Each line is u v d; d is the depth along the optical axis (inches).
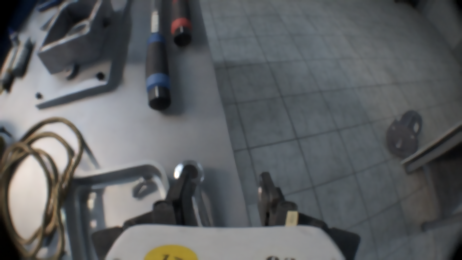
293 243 3.21
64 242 7.22
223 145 10.97
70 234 7.38
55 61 10.93
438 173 40.31
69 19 13.48
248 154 48.72
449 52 87.53
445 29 90.93
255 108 54.29
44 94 10.93
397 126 46.61
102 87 11.70
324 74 61.65
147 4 16.52
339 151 50.43
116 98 11.82
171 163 10.35
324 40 69.51
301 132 52.12
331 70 62.78
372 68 65.81
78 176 8.56
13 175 8.67
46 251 7.17
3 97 11.27
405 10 100.22
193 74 12.91
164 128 11.17
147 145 10.66
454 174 40.27
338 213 43.38
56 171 9.39
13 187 8.32
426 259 36.21
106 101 11.69
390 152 51.18
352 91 59.69
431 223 37.65
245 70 59.76
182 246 3.05
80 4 13.00
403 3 106.36
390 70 66.88
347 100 57.91
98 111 11.34
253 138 50.57
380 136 53.29
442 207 35.89
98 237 3.63
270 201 5.16
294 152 49.62
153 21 13.56
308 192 45.45
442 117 59.79
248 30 68.16
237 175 10.32
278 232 3.57
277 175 46.90
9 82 11.72
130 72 12.77
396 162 49.87
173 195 5.00
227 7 74.17
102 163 9.98
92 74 11.81
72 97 11.45
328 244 3.15
